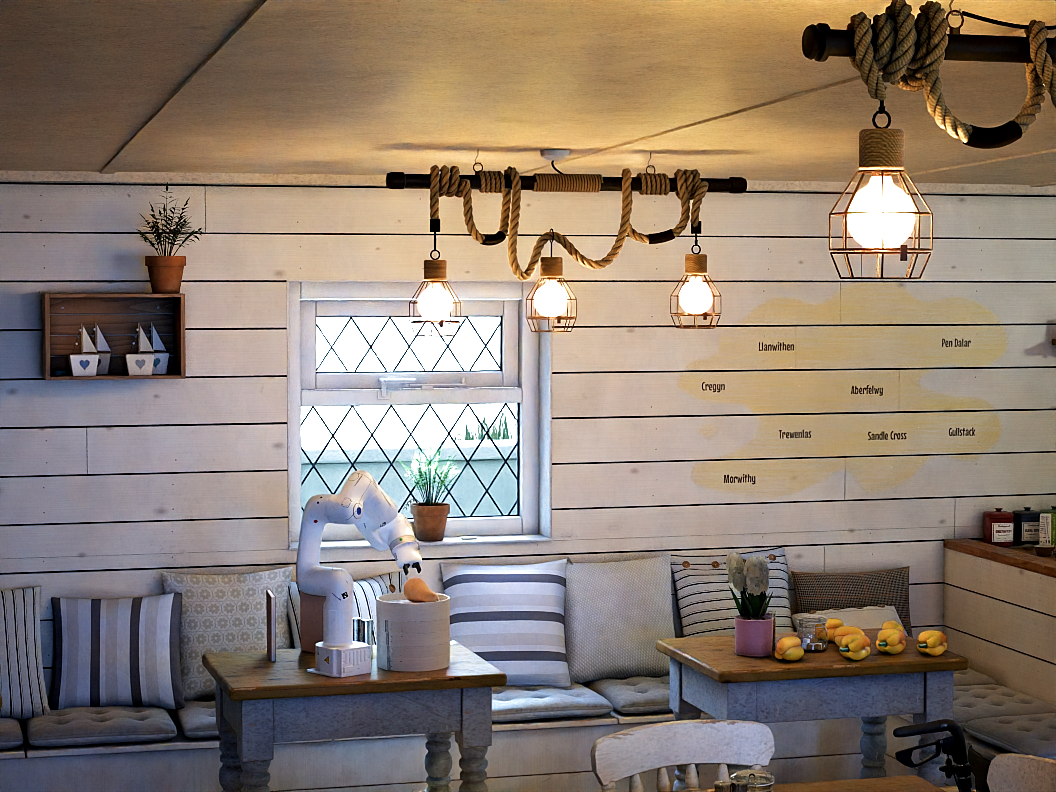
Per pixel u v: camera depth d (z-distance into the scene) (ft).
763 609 19.704
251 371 21.973
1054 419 24.527
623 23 11.463
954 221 24.041
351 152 19.376
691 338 23.261
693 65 13.274
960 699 21.547
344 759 20.911
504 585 22.421
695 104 15.529
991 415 24.304
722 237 23.296
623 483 23.145
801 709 19.304
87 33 11.670
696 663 19.507
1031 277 24.345
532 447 23.284
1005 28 11.714
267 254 21.952
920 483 24.110
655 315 23.134
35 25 11.351
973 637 23.575
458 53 12.638
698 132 17.685
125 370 21.578
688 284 19.519
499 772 21.352
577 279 22.872
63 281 21.426
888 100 15.326
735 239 23.337
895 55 9.622
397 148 19.000
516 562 22.866
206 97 14.843
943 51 9.649
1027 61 9.961
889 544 24.048
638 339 23.096
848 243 23.704
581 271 22.880
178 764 20.469
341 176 22.014
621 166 21.207
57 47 12.219
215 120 16.421
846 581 23.585
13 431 21.356
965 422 24.220
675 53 12.701
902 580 23.791
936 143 18.825
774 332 23.521
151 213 21.606
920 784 14.711
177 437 21.806
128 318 21.557
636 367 23.108
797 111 16.056
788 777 22.214
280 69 13.325
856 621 22.970
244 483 22.021
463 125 16.968
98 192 21.450
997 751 20.083
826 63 13.208
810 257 23.590
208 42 12.076
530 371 23.229
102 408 21.585
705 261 19.516
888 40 9.638
